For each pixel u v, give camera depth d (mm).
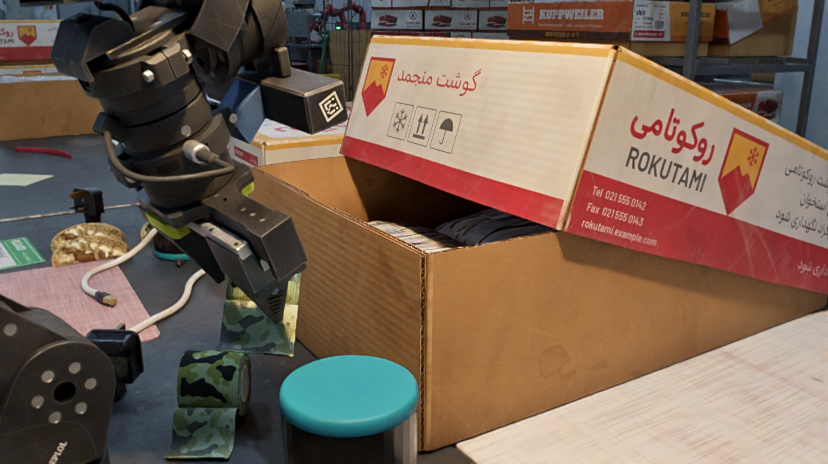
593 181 553
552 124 577
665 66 7943
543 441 567
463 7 5219
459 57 697
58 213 1236
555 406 614
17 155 1766
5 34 2611
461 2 5211
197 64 421
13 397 349
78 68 358
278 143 941
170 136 395
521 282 554
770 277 728
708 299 696
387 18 5330
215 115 425
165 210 422
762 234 699
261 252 391
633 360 656
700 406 619
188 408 566
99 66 367
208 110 414
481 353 550
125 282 900
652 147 579
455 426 555
